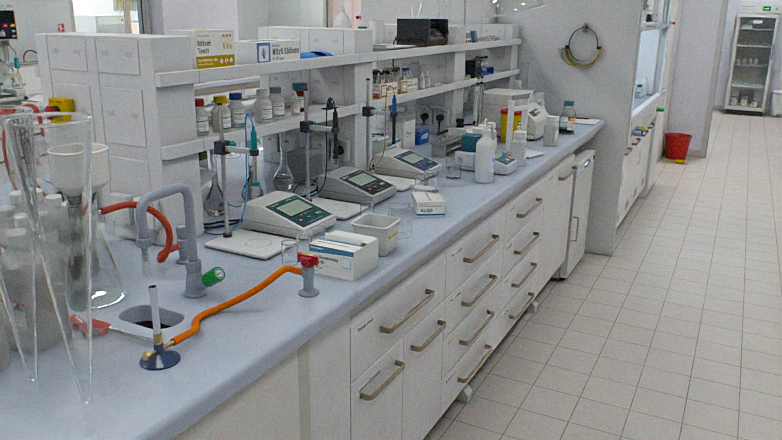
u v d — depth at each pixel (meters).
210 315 1.436
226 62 1.992
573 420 2.612
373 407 1.835
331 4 8.859
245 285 1.594
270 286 1.591
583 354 3.121
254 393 1.310
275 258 1.770
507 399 2.750
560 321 3.453
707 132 7.387
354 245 1.653
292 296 1.538
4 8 4.215
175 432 1.086
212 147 1.896
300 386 1.469
